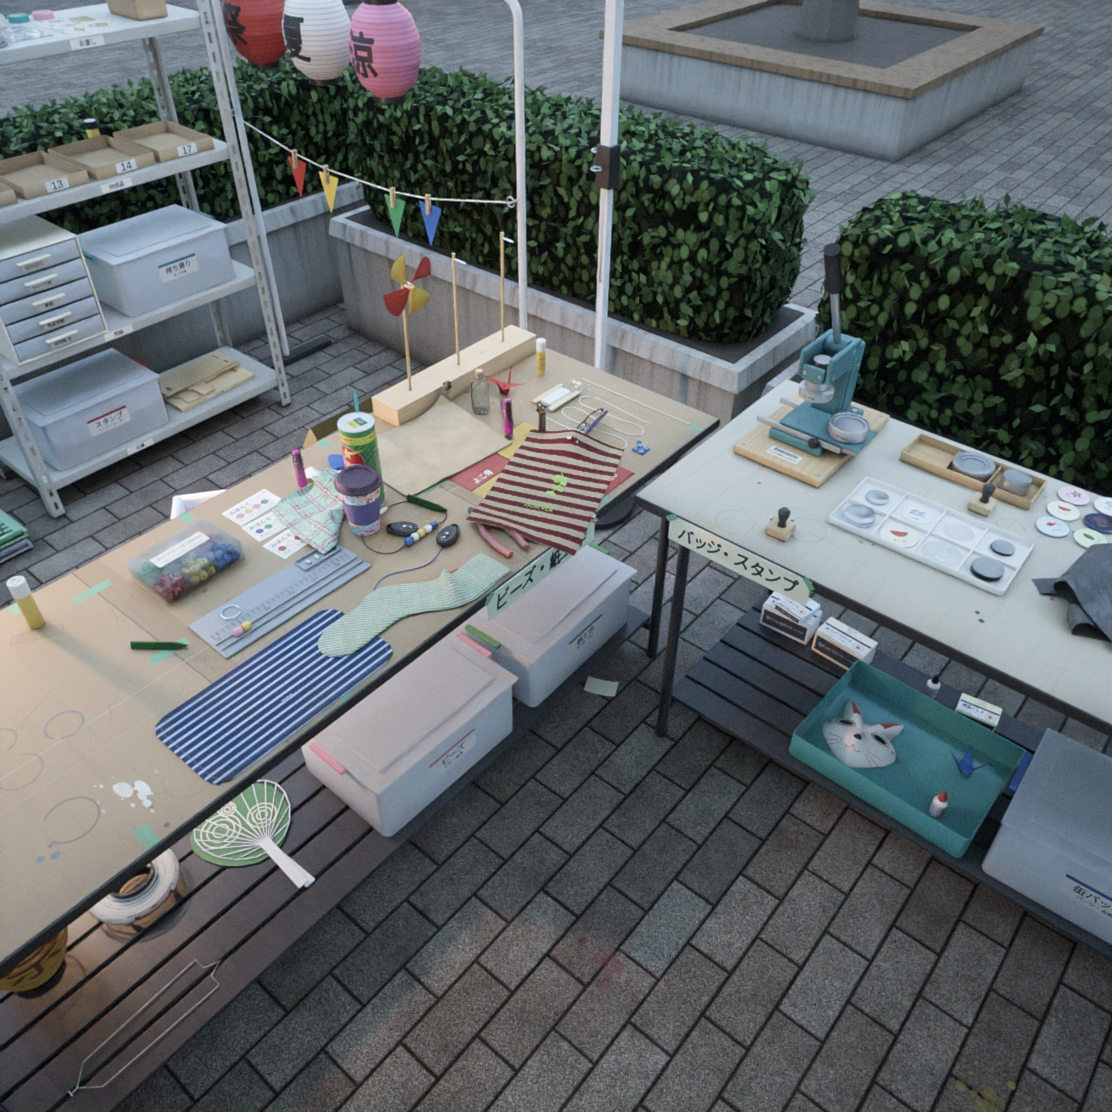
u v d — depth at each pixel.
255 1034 1.716
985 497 1.771
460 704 1.935
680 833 2.050
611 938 1.863
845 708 2.154
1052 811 1.750
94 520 2.865
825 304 2.471
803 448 1.898
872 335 2.410
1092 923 1.735
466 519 1.730
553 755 2.208
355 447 1.680
